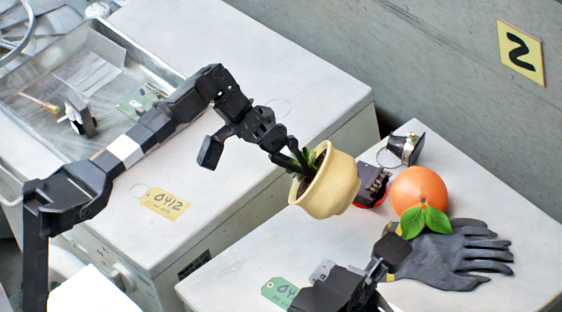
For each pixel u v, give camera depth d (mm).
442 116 2997
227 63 3113
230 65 3108
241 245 2779
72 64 3181
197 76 2495
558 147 2744
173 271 2823
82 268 3070
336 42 3155
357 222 2768
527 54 2644
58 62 3195
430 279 2638
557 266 2619
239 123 2532
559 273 2608
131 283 2868
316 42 3222
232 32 3176
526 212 2714
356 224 2765
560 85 2629
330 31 3148
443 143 2863
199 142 2972
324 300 2178
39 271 2422
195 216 2841
